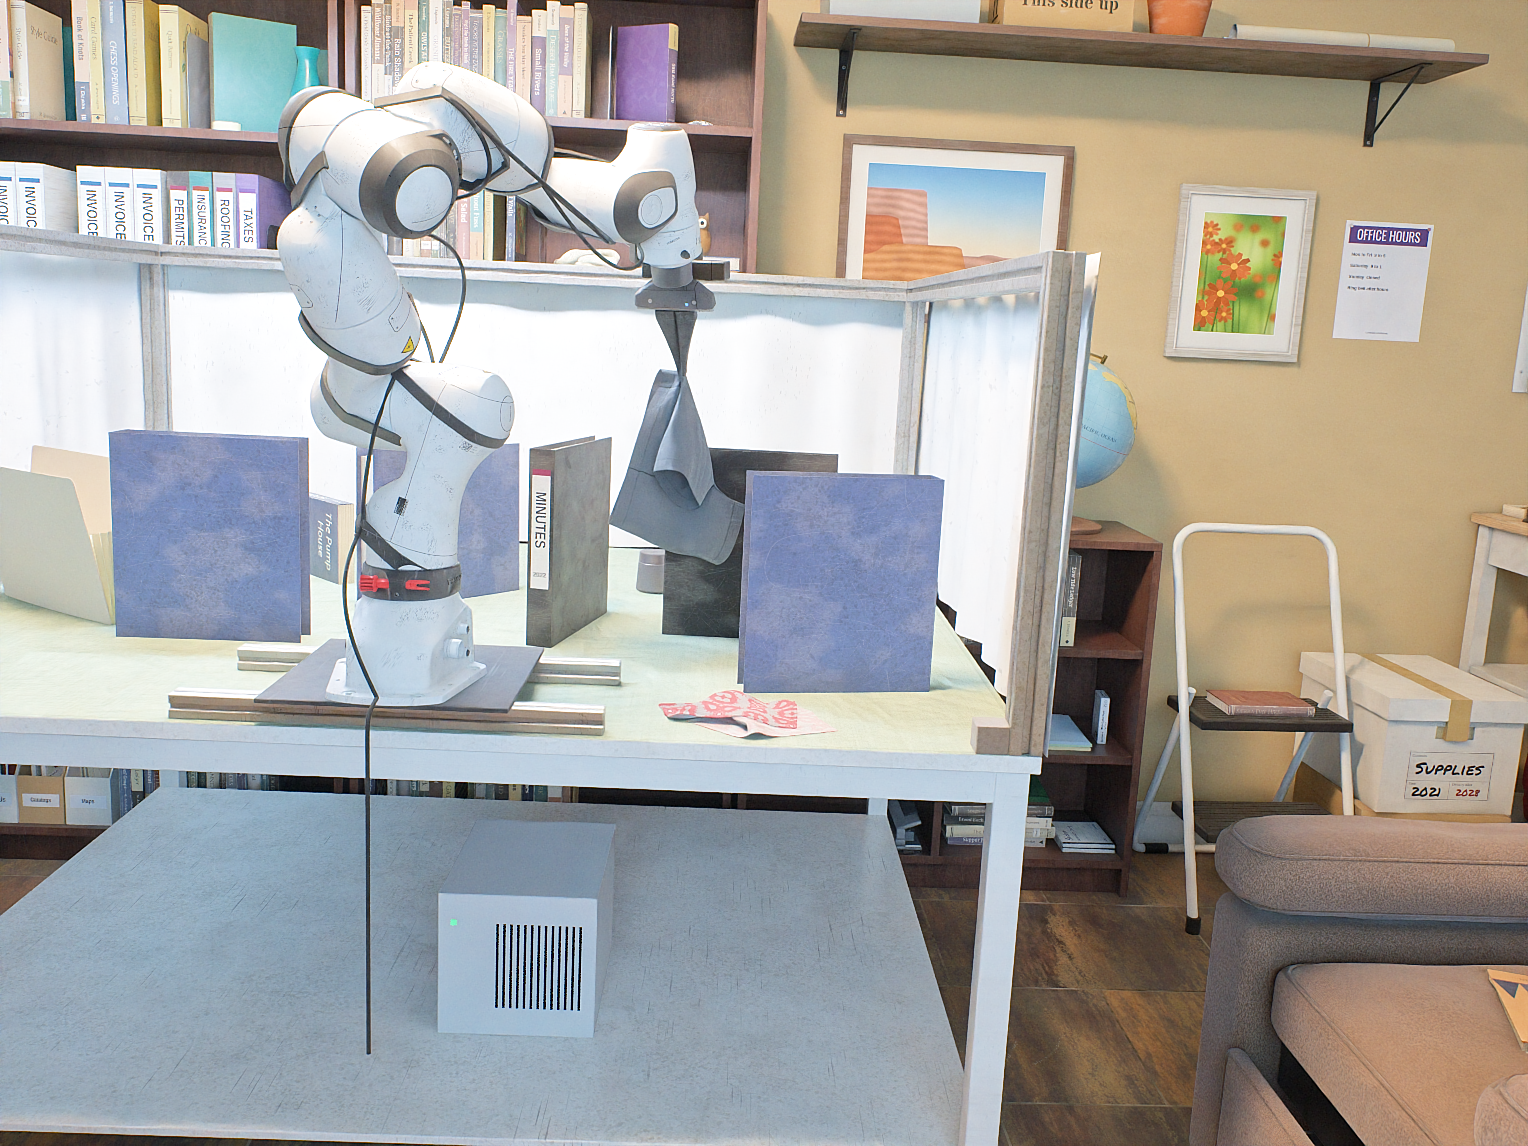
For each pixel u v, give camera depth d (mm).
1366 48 2860
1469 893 1797
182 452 1870
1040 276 1517
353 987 2060
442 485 1591
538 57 2751
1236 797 3430
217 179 2757
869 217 3119
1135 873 3233
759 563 1751
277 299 2744
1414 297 3220
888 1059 1931
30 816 2983
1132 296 3191
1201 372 3231
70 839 3001
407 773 1571
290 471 1882
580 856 2056
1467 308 3232
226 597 1909
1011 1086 2293
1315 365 3240
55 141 2932
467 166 1441
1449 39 2951
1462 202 3186
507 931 1916
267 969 2102
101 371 2555
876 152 3093
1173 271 3171
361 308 1417
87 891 2342
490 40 2739
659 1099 1805
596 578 2150
